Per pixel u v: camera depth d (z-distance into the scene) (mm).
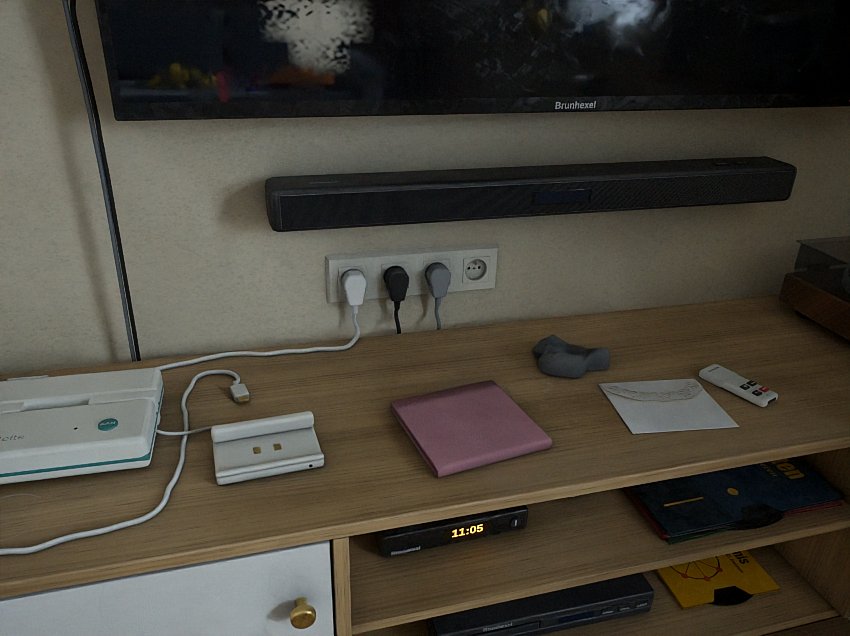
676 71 991
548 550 960
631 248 1238
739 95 1037
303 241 1064
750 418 927
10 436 768
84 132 914
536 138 1094
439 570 922
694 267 1296
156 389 875
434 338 1111
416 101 908
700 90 1015
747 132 1196
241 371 1001
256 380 980
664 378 1016
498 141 1078
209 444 843
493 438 843
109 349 1055
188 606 714
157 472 792
